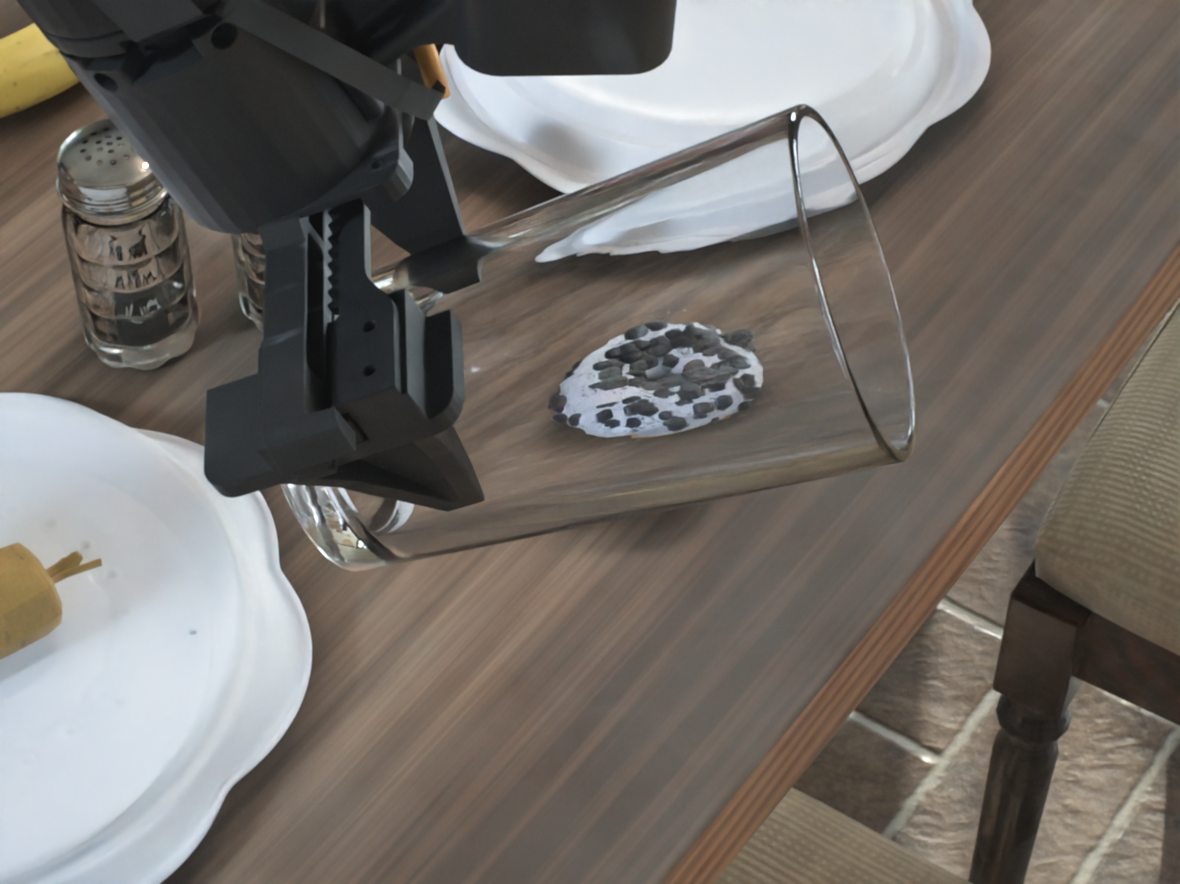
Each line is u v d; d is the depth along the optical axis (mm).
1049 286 985
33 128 1063
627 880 789
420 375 513
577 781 816
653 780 816
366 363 507
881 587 874
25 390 948
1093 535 1280
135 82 494
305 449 498
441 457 561
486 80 1051
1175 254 1005
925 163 1040
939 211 1018
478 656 854
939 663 1818
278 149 512
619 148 1013
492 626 864
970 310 975
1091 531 1281
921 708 1788
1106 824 1713
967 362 954
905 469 915
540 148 1029
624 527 896
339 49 499
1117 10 1118
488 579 879
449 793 813
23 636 804
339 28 512
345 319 517
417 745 827
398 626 864
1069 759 1754
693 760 822
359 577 880
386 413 507
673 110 1019
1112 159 1042
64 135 1059
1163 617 1256
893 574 879
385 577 880
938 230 1009
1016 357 956
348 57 500
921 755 1758
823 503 903
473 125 1036
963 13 1085
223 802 811
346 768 821
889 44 1050
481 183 1032
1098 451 1320
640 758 823
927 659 1820
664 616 866
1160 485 1292
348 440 497
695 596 872
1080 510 1292
